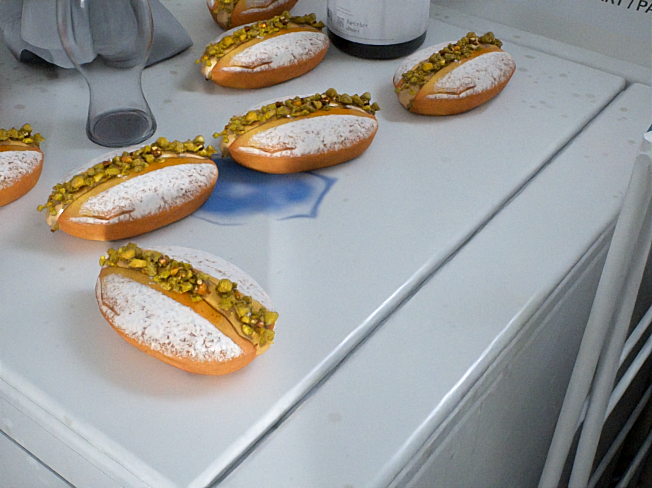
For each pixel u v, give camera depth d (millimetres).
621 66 735
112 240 544
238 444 424
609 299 514
